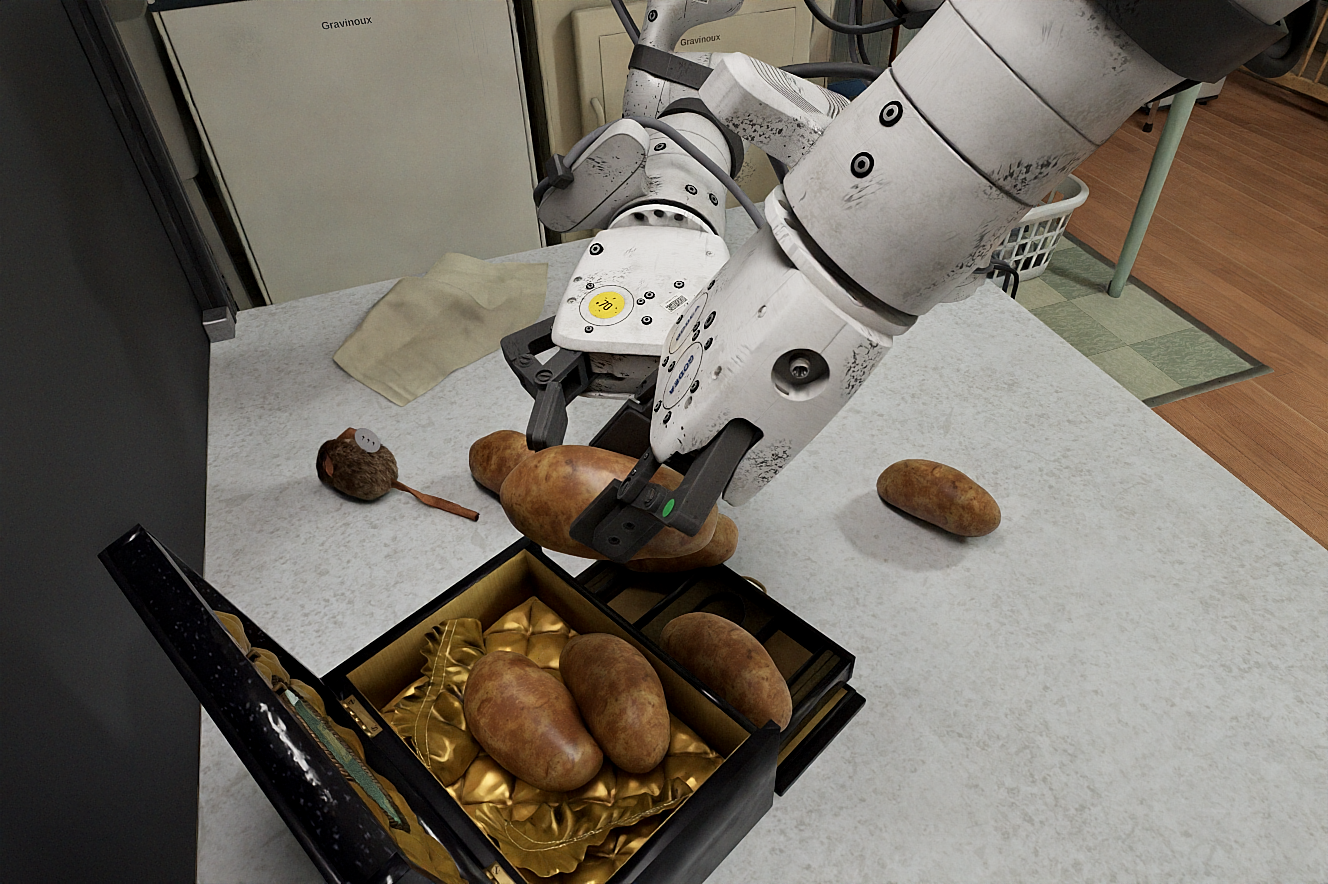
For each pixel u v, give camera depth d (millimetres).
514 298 1042
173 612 378
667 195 534
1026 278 2484
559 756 506
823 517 772
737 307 338
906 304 313
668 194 535
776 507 782
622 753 509
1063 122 269
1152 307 2389
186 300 950
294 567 749
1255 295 2415
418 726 550
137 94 852
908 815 574
